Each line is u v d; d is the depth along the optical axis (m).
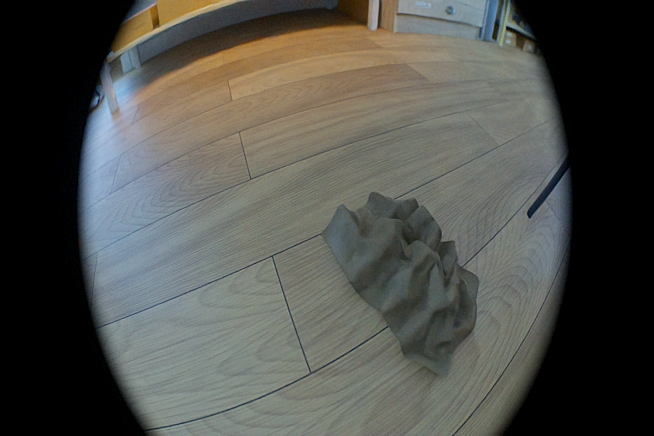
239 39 1.097
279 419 0.248
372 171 0.500
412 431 0.235
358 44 0.998
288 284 0.356
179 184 0.476
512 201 0.461
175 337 0.293
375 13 1.118
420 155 0.537
